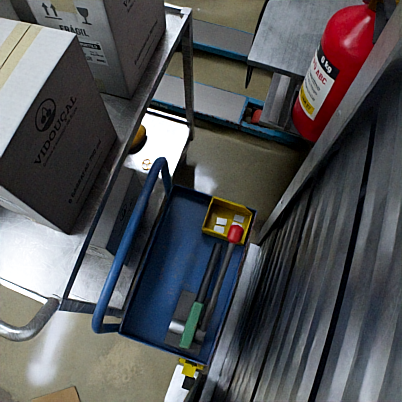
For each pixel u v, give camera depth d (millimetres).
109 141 747
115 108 801
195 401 1336
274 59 1009
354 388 340
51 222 622
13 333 562
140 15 691
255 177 1610
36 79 461
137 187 1107
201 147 1654
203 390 1301
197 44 1738
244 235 952
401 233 363
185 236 956
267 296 984
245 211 948
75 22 598
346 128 709
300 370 500
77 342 1403
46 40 481
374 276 397
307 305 590
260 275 1172
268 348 1396
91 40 634
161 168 785
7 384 1345
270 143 1660
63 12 580
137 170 1362
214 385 1306
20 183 490
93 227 716
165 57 818
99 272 1250
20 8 713
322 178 819
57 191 605
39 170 528
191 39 961
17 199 503
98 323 683
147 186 755
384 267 374
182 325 838
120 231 1059
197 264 934
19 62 471
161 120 1425
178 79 1665
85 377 1361
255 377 764
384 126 507
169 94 1640
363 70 531
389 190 432
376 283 381
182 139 1399
